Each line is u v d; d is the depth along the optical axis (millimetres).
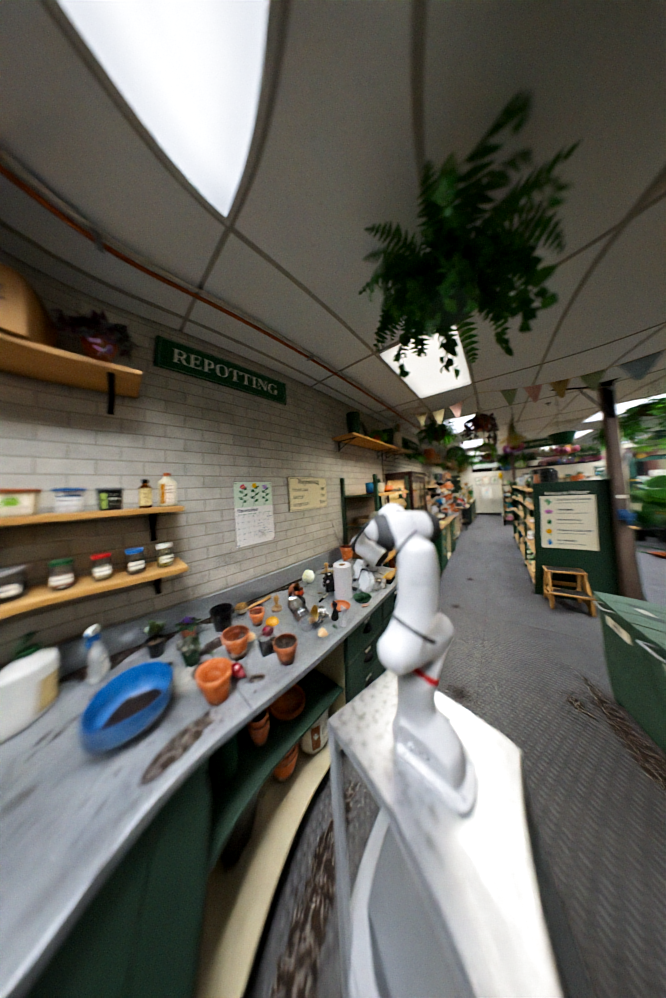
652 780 934
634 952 687
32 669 566
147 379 1040
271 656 869
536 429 3972
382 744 502
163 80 446
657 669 889
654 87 543
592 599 1849
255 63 431
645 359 1335
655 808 877
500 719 1108
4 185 582
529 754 958
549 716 1101
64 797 432
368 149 520
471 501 7526
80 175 550
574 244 767
